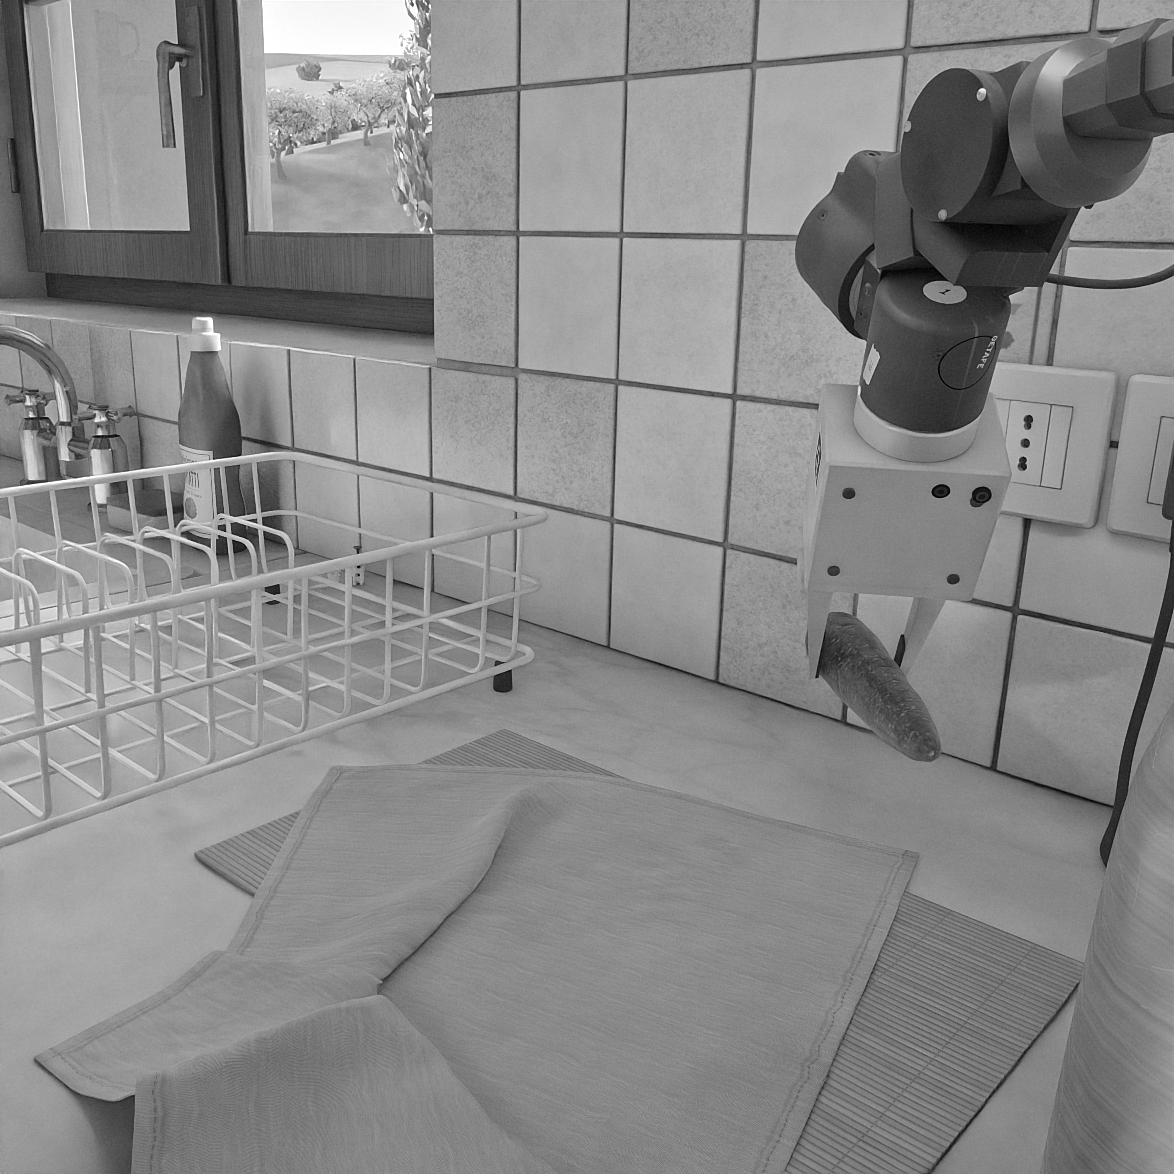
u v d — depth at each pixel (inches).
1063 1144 11.94
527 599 36.71
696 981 18.87
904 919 20.85
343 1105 15.82
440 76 34.65
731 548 31.11
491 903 20.97
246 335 47.30
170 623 33.89
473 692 31.23
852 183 20.04
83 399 54.72
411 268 46.99
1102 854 23.12
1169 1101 10.54
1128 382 23.20
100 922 20.33
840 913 20.91
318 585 37.72
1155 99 13.95
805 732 29.15
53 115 67.61
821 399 21.80
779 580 30.10
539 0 31.57
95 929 20.11
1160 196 22.30
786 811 25.02
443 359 37.30
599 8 30.29
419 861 22.34
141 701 22.59
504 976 18.88
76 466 56.62
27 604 32.63
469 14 33.37
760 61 27.52
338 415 41.47
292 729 26.40
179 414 43.56
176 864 22.29
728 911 20.90
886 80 25.51
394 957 18.69
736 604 31.19
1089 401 23.73
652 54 29.44
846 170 20.17
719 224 29.14
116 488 50.38
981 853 23.43
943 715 27.71
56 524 32.94
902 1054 17.31
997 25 23.68
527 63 32.31
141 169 76.22
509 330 34.86
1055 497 24.60
